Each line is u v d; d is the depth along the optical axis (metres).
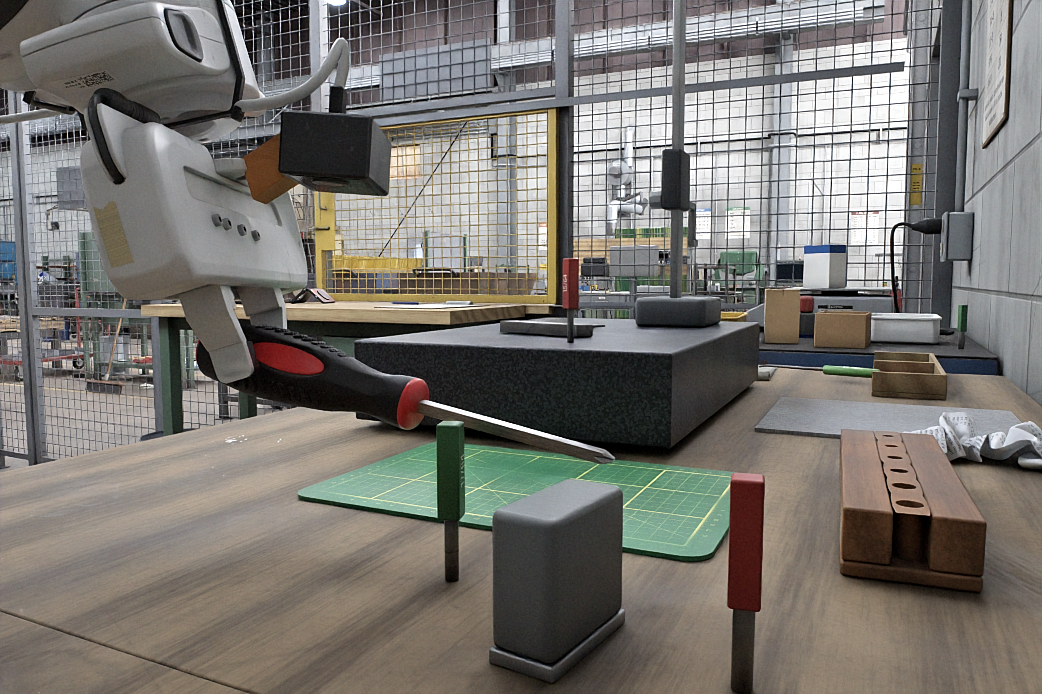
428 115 2.727
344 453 0.617
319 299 2.776
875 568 0.353
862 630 0.304
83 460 0.592
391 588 0.348
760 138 13.229
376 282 4.985
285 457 0.604
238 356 0.380
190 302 0.367
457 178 15.992
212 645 0.293
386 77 2.872
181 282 0.323
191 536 0.418
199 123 0.425
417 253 16.490
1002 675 0.268
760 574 0.251
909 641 0.294
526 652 0.269
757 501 0.249
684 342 0.682
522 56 14.477
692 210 0.976
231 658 0.283
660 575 0.362
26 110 3.838
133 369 8.773
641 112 14.182
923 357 1.123
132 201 0.316
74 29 0.322
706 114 13.671
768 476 0.542
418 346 0.684
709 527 0.424
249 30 17.343
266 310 0.454
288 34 17.806
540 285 8.981
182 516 0.453
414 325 2.294
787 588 0.346
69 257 21.724
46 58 0.323
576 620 0.276
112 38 0.322
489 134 15.585
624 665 0.278
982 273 1.449
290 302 2.873
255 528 0.431
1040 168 0.928
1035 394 0.909
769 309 1.406
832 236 12.926
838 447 0.634
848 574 0.358
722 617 0.317
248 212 0.430
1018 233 1.069
